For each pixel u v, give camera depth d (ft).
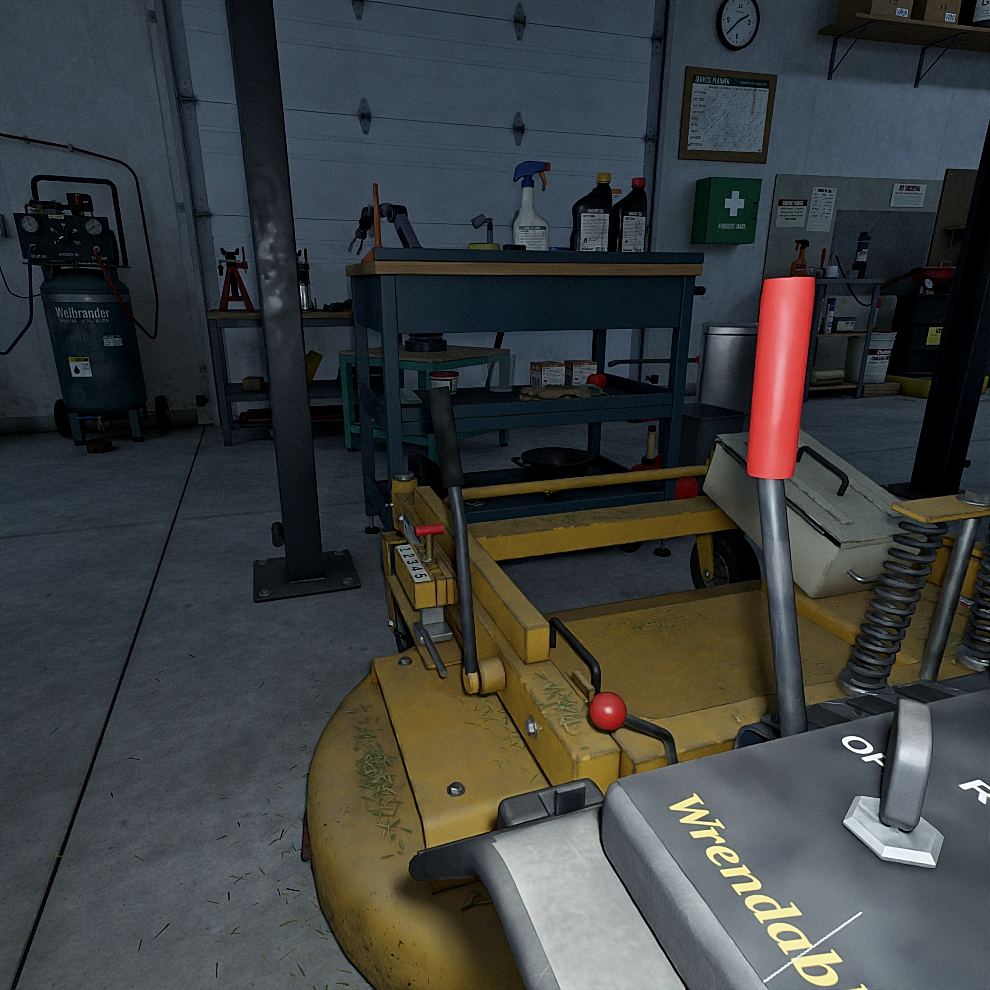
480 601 2.977
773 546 1.205
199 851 3.264
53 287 10.424
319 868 2.630
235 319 10.765
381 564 6.534
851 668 2.331
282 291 5.333
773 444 1.168
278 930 2.872
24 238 10.016
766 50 14.623
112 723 4.202
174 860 3.217
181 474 9.604
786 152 15.469
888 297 17.569
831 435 12.125
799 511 3.597
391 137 12.534
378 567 6.465
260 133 4.987
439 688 3.089
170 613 5.575
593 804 1.452
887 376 16.708
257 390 11.529
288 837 3.336
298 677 4.666
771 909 0.576
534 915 0.679
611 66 13.480
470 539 3.302
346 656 4.924
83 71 11.004
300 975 2.692
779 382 1.141
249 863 3.194
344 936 2.499
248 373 12.893
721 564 5.544
